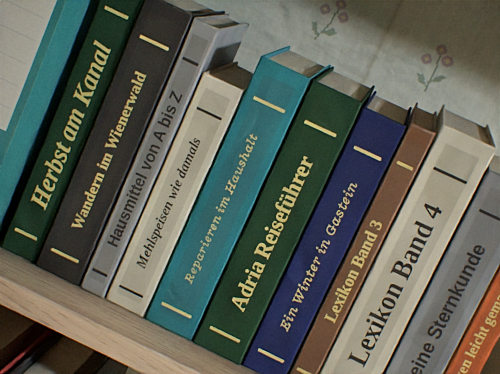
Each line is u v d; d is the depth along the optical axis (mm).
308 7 1034
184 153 813
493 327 800
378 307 810
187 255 826
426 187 789
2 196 827
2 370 854
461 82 1024
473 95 1024
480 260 791
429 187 789
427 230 794
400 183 791
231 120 808
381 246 810
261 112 798
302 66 861
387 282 806
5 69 775
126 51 807
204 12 838
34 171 838
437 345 807
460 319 800
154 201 823
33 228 846
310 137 794
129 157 820
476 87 1022
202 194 816
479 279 793
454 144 780
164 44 801
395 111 863
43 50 769
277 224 809
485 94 1022
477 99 1024
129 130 817
